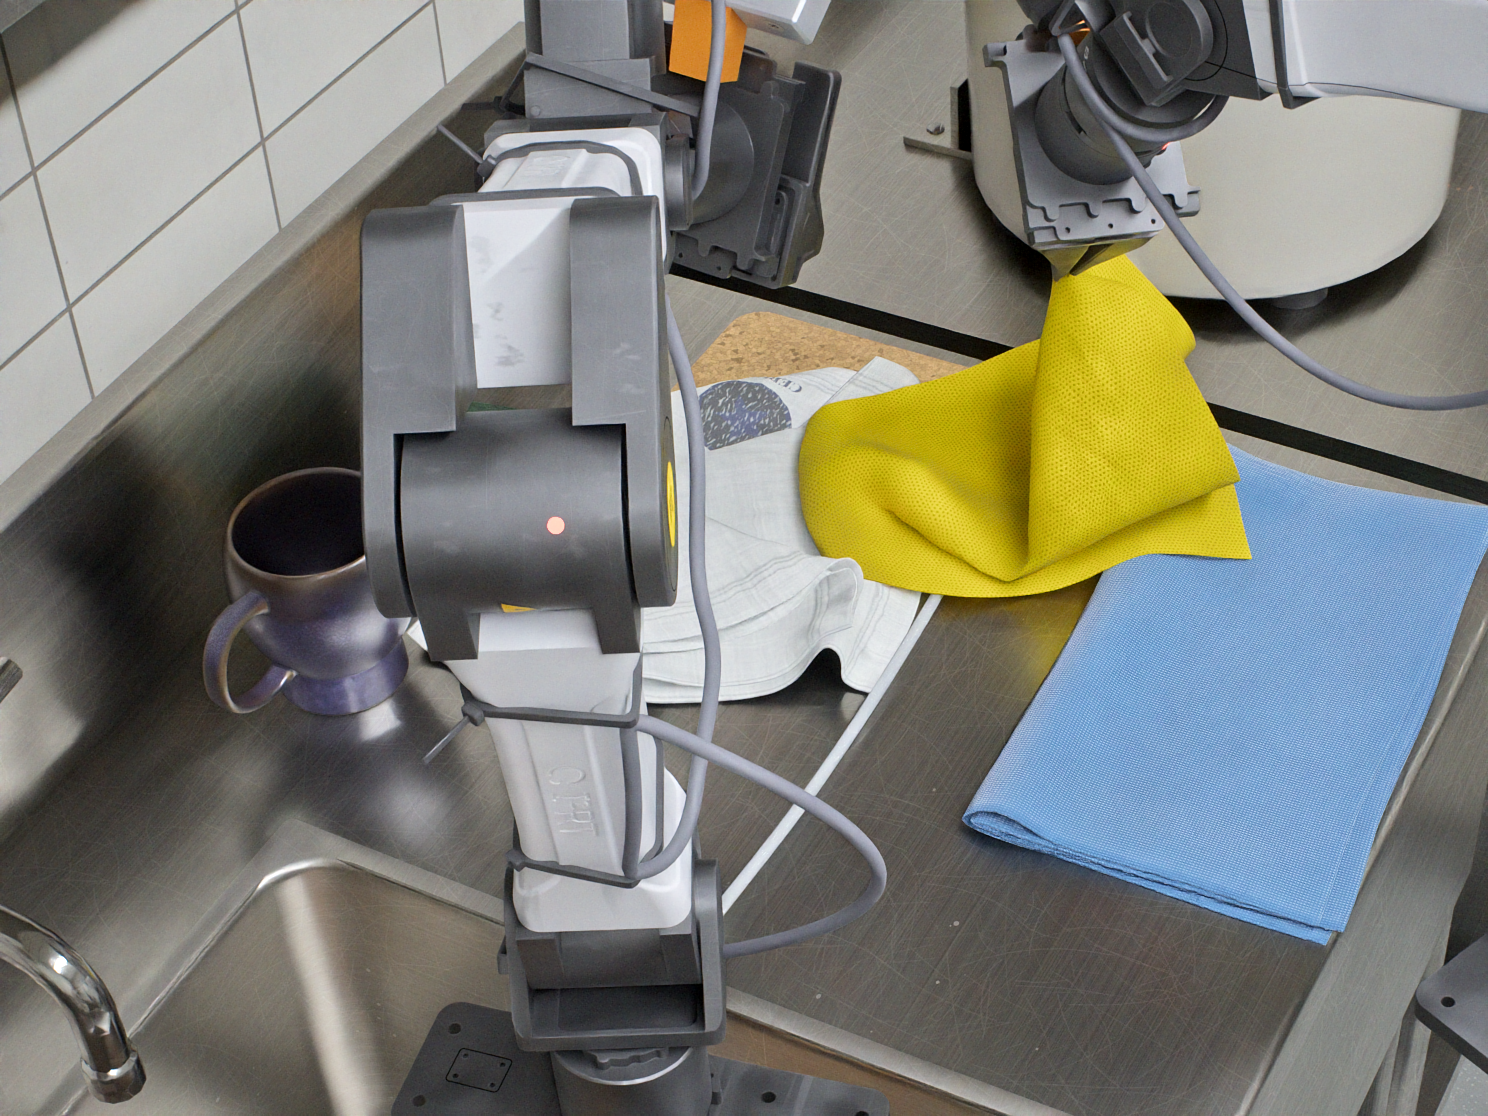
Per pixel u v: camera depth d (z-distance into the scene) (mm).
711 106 1050
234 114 1279
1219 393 1467
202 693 1313
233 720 1299
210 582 1339
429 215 817
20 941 879
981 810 1225
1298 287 1502
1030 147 1200
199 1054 1211
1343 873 1206
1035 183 1199
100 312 1232
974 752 1274
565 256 839
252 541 1293
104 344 1242
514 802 937
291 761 1278
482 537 804
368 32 1359
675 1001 1067
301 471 1284
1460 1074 2187
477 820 1248
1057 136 1176
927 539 1373
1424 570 1348
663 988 1072
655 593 819
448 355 807
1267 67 1024
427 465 805
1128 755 1262
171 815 1254
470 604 821
